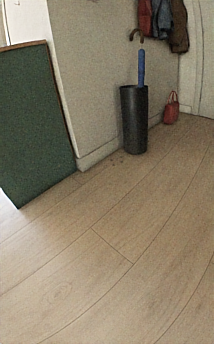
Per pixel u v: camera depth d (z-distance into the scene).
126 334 0.253
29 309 0.321
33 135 0.647
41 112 0.630
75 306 0.343
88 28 0.543
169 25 0.700
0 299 0.332
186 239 0.485
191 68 1.278
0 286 0.379
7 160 0.594
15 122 0.560
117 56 0.749
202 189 0.669
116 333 0.259
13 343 0.187
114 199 0.713
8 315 0.284
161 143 1.090
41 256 0.502
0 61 0.400
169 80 1.321
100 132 0.910
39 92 0.582
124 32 0.695
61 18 0.434
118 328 0.273
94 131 0.871
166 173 0.811
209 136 1.105
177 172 0.804
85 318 0.308
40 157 0.719
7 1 0.483
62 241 0.556
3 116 0.510
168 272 0.401
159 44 0.977
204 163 0.830
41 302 0.349
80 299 0.364
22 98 0.539
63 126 0.749
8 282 0.399
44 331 0.259
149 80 1.070
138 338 0.235
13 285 0.392
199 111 1.501
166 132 1.237
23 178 0.687
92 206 0.695
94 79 0.716
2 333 0.210
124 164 0.933
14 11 0.511
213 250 0.416
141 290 0.369
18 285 0.395
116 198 0.717
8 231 0.605
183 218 0.564
